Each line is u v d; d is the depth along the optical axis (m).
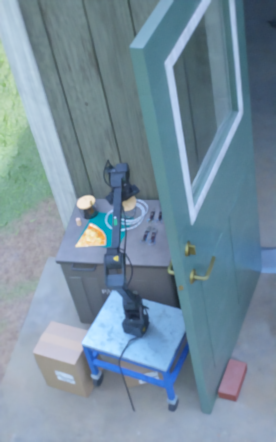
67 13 3.234
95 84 3.482
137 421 3.618
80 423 3.661
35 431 3.671
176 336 3.385
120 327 3.472
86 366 3.672
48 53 3.408
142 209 3.864
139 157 3.759
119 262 3.004
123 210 3.168
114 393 3.750
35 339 4.071
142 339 3.404
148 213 3.848
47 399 3.789
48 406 3.759
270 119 5.065
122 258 3.005
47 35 3.345
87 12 3.210
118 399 3.721
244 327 3.902
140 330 3.377
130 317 3.410
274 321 3.898
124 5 3.149
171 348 3.344
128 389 3.753
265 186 4.617
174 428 3.559
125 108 3.549
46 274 4.397
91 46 3.333
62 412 3.721
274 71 5.443
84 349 3.473
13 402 3.810
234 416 3.552
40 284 4.349
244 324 3.916
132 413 3.653
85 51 3.359
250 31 5.867
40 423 3.698
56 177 3.955
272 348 3.784
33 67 3.457
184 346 3.880
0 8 3.260
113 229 3.093
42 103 3.604
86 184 3.977
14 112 5.648
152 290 3.753
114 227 3.096
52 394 3.805
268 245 4.274
